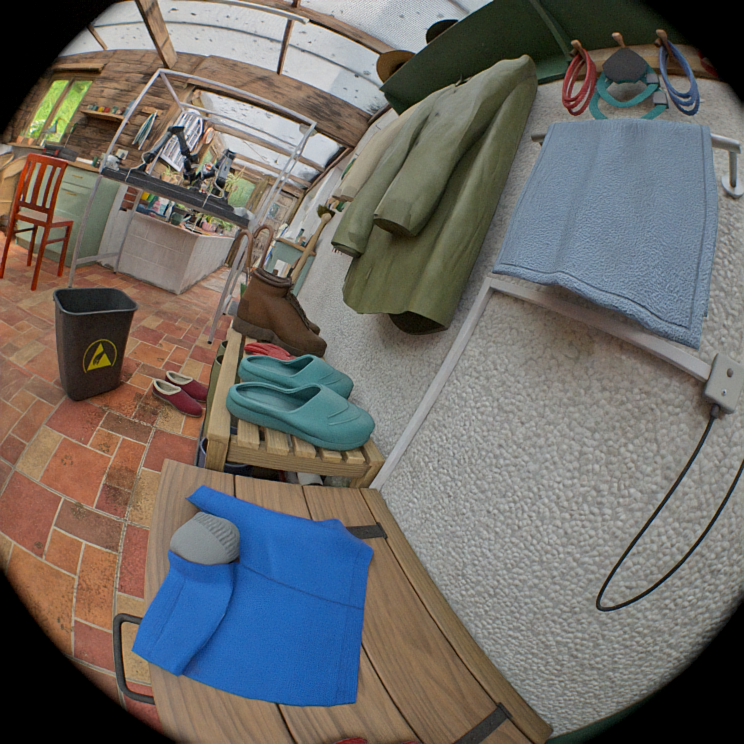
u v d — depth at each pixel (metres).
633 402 0.201
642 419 0.187
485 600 0.244
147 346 1.139
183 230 1.883
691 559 0.069
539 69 0.371
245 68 1.338
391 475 0.493
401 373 0.567
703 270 0.096
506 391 0.355
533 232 0.268
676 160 0.103
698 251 0.099
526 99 0.329
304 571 0.251
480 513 0.318
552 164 0.251
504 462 0.320
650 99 0.143
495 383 0.374
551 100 0.361
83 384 0.545
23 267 0.569
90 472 0.401
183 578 0.153
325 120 1.962
